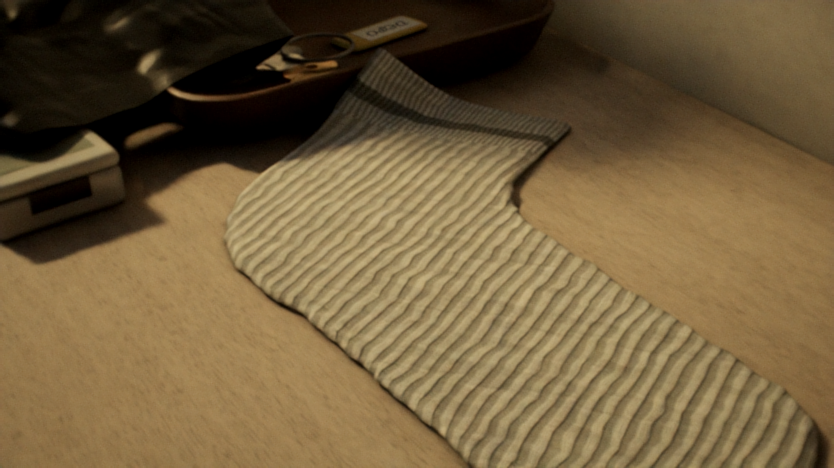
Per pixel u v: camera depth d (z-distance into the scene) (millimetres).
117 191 557
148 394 445
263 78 655
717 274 488
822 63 544
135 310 490
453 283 485
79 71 595
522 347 449
